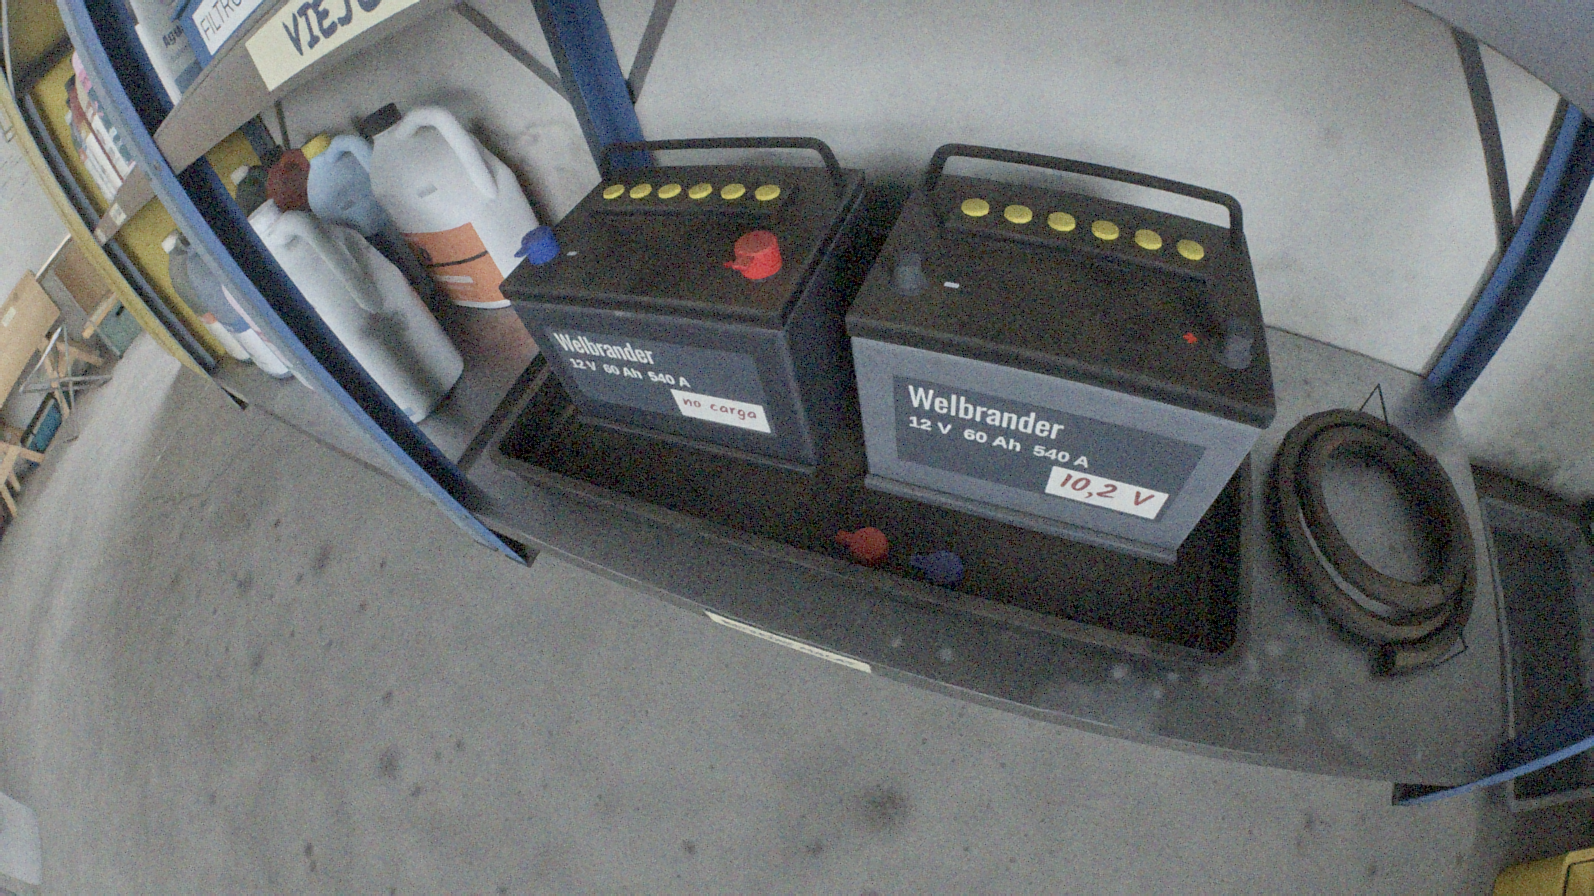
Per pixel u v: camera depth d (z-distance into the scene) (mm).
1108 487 359
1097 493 368
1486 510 409
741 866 418
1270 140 372
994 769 437
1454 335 387
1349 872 298
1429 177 301
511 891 414
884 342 339
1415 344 426
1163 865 359
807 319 389
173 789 464
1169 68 370
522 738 503
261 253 300
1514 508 387
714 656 532
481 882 419
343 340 493
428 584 621
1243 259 320
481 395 614
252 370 802
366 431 448
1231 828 360
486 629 578
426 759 496
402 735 513
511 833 448
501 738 505
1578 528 332
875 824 426
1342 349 486
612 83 565
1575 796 177
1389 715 281
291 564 674
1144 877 357
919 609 408
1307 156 363
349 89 679
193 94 135
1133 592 381
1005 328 310
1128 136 438
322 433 640
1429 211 322
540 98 623
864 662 397
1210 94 370
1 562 1036
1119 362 285
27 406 1480
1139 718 336
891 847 413
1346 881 294
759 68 517
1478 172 261
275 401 718
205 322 736
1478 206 282
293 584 652
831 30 461
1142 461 326
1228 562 352
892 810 431
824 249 388
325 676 563
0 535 1216
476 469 550
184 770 484
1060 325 305
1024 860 388
